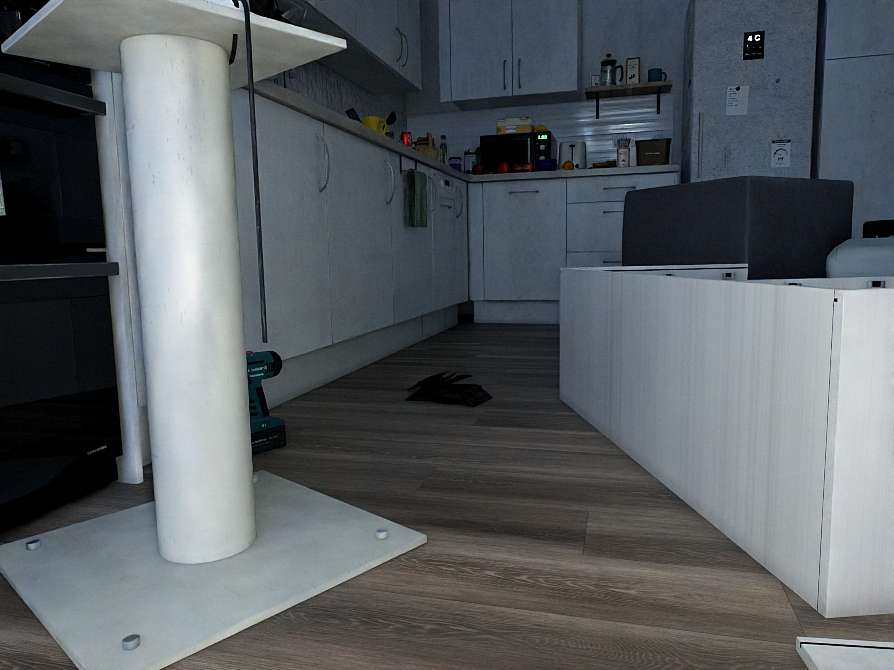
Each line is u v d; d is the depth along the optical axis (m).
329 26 2.775
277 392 1.946
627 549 0.968
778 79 3.357
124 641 0.723
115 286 1.247
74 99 1.089
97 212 1.199
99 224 1.204
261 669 0.704
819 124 3.433
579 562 0.931
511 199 3.884
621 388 1.439
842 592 0.777
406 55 3.632
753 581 0.868
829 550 0.769
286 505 1.134
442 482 1.267
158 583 0.871
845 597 0.778
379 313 2.557
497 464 1.367
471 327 3.871
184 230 0.871
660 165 3.619
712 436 1.040
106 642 0.739
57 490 1.140
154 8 0.752
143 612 0.800
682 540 0.994
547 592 0.851
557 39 3.967
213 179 0.887
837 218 2.781
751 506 0.933
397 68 3.492
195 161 0.868
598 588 0.858
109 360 1.232
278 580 0.872
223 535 0.935
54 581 0.882
